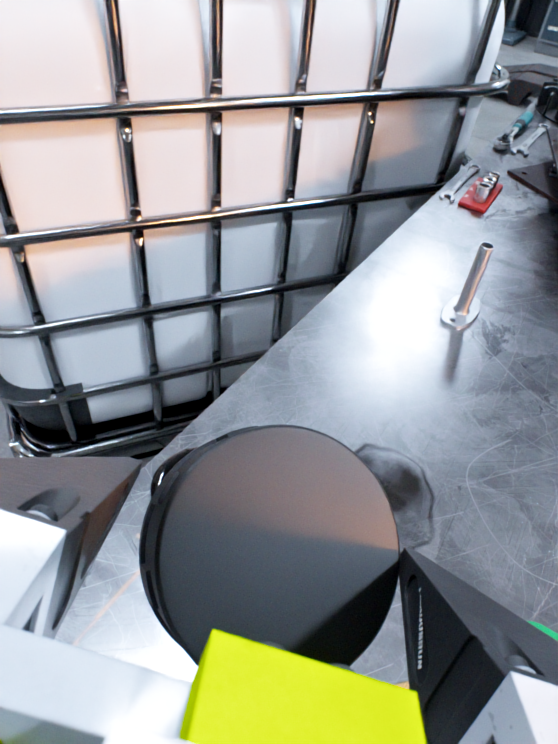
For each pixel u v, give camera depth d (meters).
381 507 0.158
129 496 0.455
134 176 0.982
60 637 0.375
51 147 0.919
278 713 0.063
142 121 0.944
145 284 1.149
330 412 0.539
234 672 0.065
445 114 1.164
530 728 0.087
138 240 1.079
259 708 0.062
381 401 0.555
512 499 0.485
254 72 0.968
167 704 0.070
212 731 0.058
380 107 1.096
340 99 1.015
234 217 1.105
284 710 0.063
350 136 1.115
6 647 0.069
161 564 0.136
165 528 0.138
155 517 0.152
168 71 0.905
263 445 0.151
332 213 1.233
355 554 0.153
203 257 1.185
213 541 0.141
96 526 0.118
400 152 1.188
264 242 1.218
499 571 0.435
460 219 0.837
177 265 1.174
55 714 0.064
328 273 1.356
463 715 0.105
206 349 1.379
